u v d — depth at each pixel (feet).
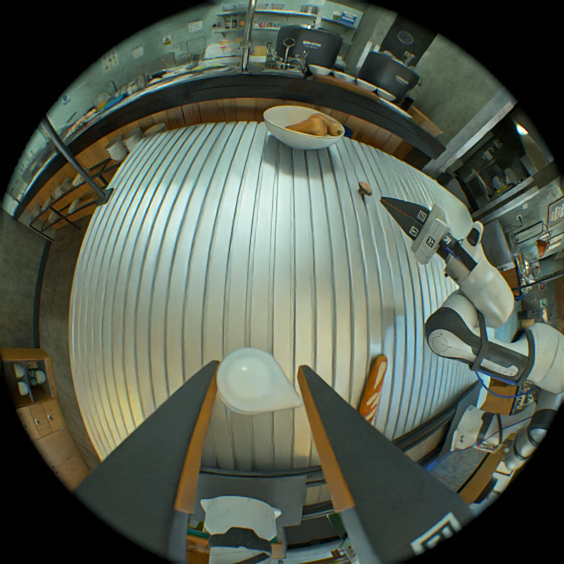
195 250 0.974
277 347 0.942
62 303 2.112
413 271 1.231
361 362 1.000
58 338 1.814
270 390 0.239
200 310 0.911
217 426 0.774
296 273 1.048
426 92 0.896
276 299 0.996
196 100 1.010
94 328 0.714
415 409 0.986
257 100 1.504
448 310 0.691
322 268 1.083
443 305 0.791
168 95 0.767
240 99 1.443
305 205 1.167
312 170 1.269
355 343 1.019
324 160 1.333
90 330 0.698
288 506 0.532
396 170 1.566
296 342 0.965
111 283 0.815
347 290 1.082
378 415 0.936
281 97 1.183
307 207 1.166
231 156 1.180
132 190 0.971
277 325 0.967
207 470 0.627
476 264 0.536
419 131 1.248
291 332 1.011
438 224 0.644
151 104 0.773
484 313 0.537
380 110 1.160
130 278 0.856
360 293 1.094
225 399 0.229
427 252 0.761
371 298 1.101
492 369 0.370
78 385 0.533
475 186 6.782
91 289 0.759
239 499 0.490
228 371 0.237
